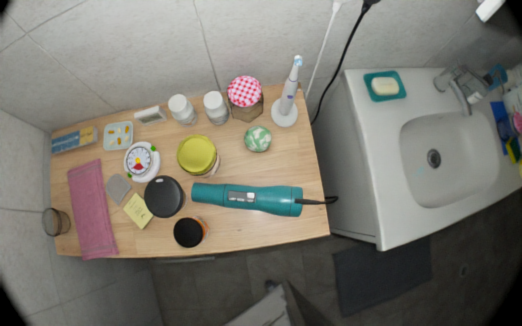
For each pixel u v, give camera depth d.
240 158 0.628
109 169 0.619
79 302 0.615
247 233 0.588
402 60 0.606
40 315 0.405
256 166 0.623
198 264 1.311
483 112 0.612
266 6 0.385
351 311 1.229
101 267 0.834
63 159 0.624
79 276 0.673
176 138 0.638
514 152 0.553
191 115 0.596
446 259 1.289
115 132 0.637
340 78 0.690
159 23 0.376
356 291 1.262
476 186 0.625
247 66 0.570
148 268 1.279
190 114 0.590
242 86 0.560
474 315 1.156
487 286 1.208
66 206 0.593
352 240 1.340
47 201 0.612
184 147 0.539
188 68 0.534
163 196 0.507
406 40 0.508
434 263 1.288
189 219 0.518
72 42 0.343
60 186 0.606
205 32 0.428
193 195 0.562
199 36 0.436
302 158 0.628
